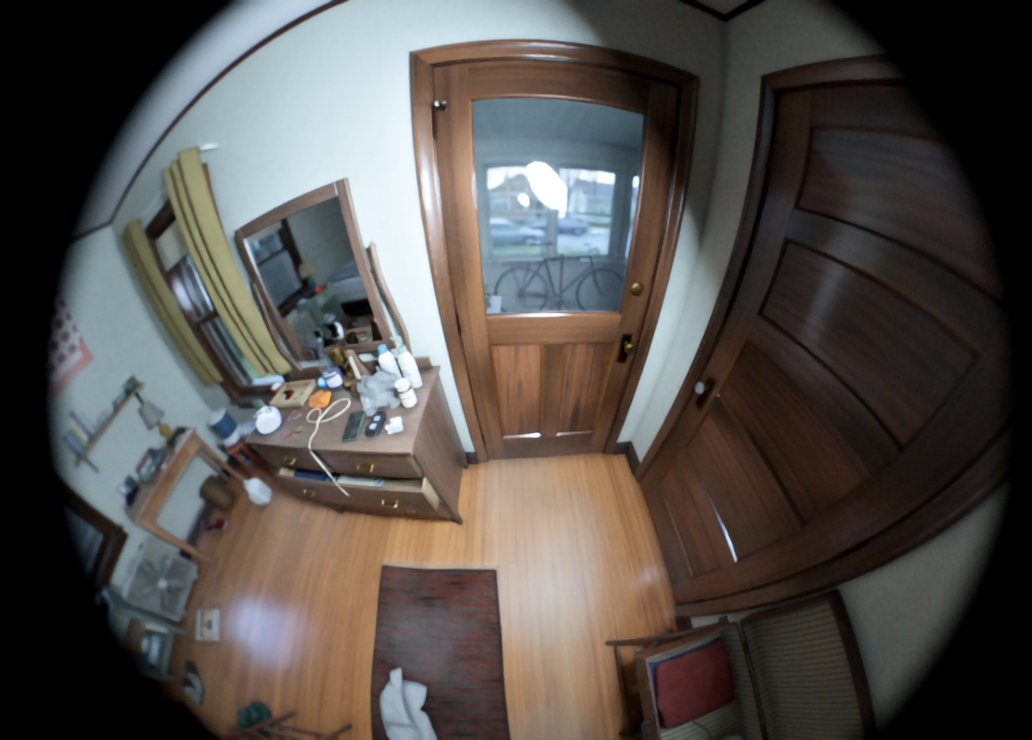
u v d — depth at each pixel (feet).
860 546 0.704
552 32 1.002
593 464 5.501
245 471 4.424
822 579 0.926
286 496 4.217
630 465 5.391
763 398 2.019
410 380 3.107
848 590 0.663
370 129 1.508
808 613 0.906
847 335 1.029
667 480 3.996
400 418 2.622
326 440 2.444
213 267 1.600
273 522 3.631
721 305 2.460
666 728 0.943
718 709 0.944
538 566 3.827
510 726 1.706
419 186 2.029
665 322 3.490
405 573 3.517
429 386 3.237
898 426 0.611
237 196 1.379
